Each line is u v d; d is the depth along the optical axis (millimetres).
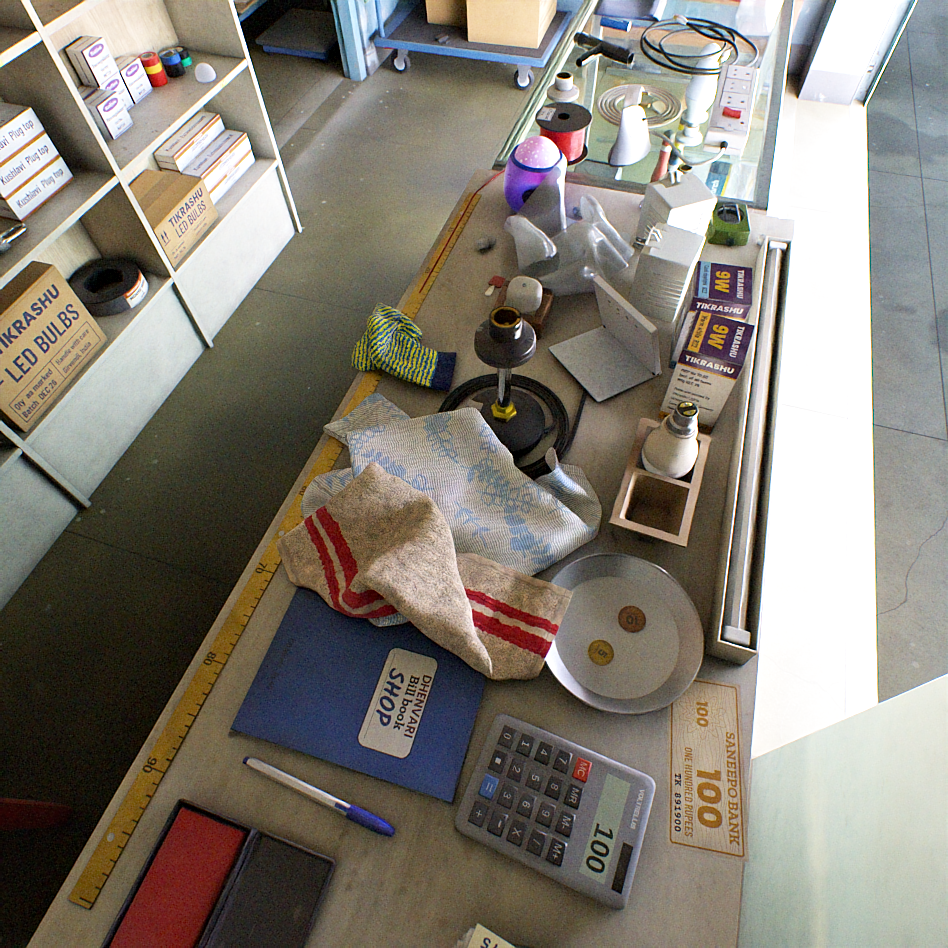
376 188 2566
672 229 794
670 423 615
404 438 704
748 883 1099
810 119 2777
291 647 590
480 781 520
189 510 1733
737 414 734
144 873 492
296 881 492
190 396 1965
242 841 500
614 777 514
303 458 1822
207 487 1774
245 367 2028
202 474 1799
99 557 1659
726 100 1071
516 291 790
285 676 575
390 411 737
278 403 1940
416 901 486
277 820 519
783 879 971
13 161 1403
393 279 2250
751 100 1071
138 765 545
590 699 550
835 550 1617
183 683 583
